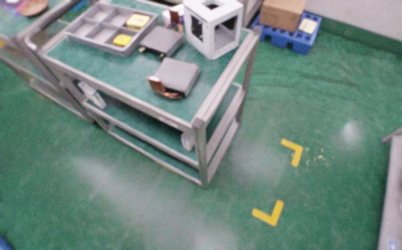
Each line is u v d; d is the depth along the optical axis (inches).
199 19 25.74
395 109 64.70
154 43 29.91
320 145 59.94
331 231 48.69
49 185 57.47
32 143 64.51
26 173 59.51
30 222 52.54
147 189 56.11
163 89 23.90
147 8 37.01
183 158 37.48
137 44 31.68
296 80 72.14
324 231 48.81
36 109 71.27
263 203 52.99
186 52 30.65
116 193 55.83
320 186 54.21
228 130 54.99
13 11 40.01
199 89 27.15
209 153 37.13
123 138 55.15
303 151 59.32
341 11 76.02
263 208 52.39
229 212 52.36
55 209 54.11
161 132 39.94
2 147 64.26
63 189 56.79
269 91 70.24
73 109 60.64
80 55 31.70
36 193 56.42
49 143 64.24
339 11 76.40
